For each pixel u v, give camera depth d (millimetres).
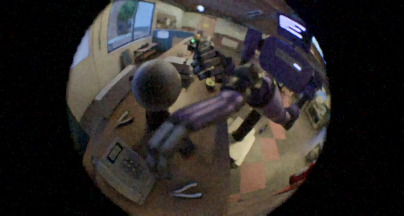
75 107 769
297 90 527
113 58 1803
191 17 6351
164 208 185
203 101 248
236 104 227
